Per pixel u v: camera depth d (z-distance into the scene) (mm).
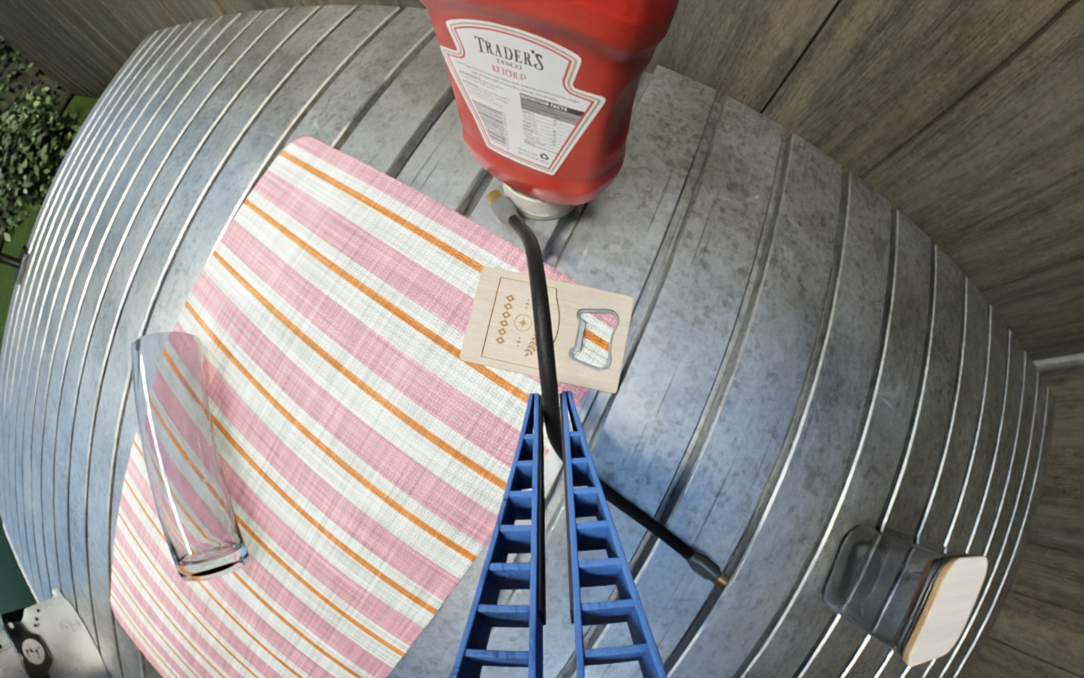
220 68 253
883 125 251
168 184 231
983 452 189
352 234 215
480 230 214
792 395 201
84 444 195
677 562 188
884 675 161
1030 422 189
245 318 208
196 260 218
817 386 202
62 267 225
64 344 210
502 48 96
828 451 195
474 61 108
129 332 210
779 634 177
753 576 185
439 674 177
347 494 193
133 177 237
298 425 199
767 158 224
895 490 190
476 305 204
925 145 227
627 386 203
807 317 208
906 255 215
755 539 189
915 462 192
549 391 142
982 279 298
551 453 198
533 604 81
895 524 185
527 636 182
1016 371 198
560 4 70
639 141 225
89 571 176
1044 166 115
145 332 215
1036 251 188
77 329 212
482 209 218
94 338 210
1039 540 179
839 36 200
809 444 197
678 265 212
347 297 209
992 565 168
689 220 217
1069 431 187
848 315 208
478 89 124
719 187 220
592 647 182
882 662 167
